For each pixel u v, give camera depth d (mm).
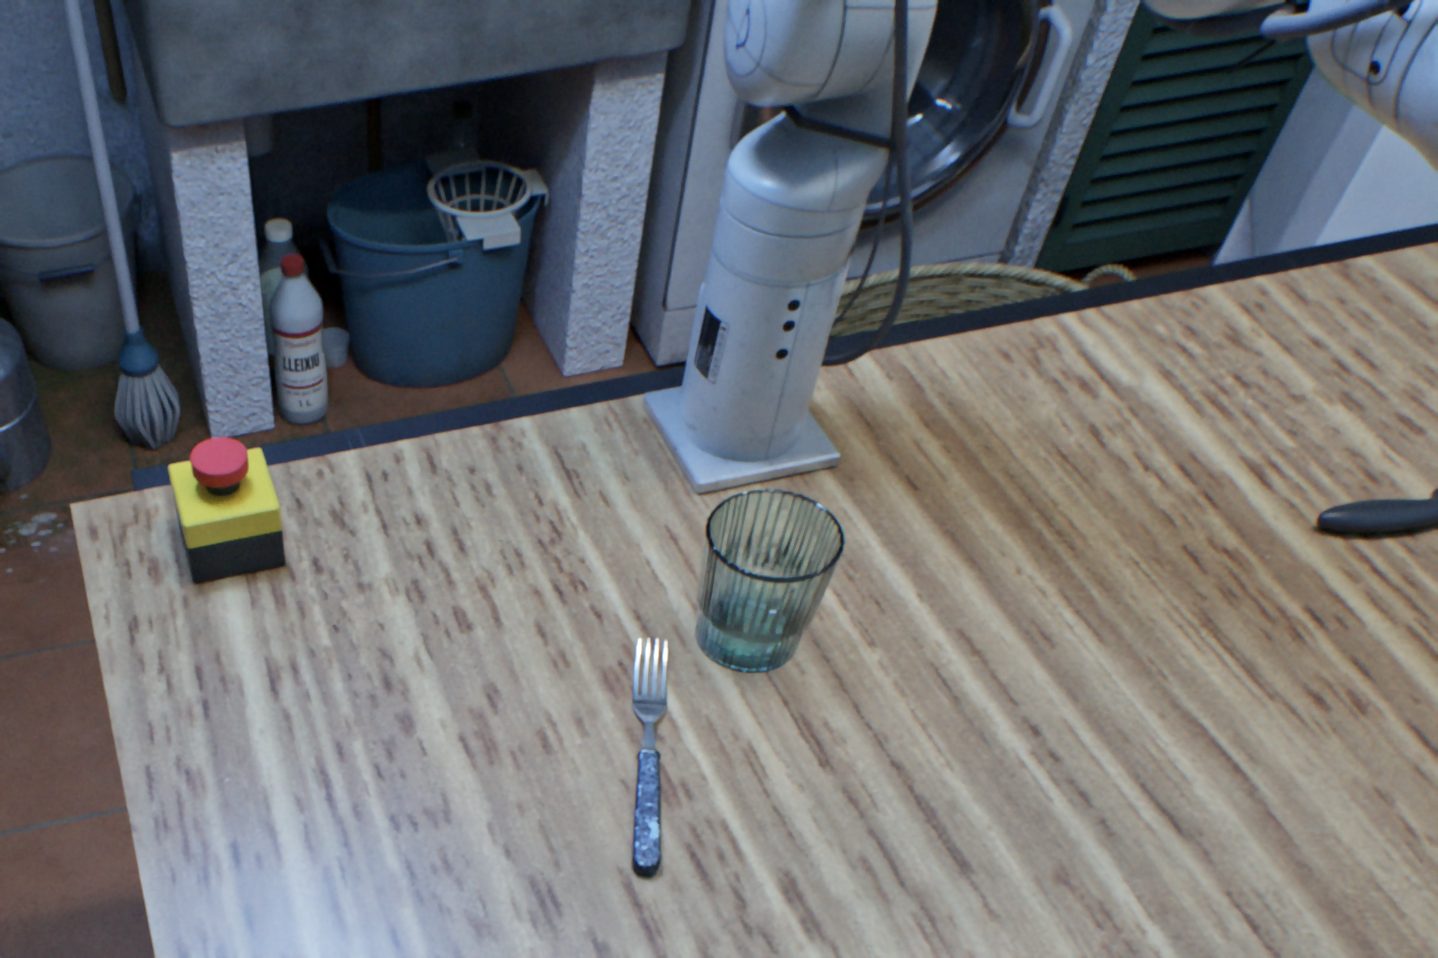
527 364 2351
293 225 2561
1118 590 919
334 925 792
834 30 752
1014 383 1052
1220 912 770
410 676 903
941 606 918
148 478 1037
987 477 991
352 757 864
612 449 1028
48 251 2183
